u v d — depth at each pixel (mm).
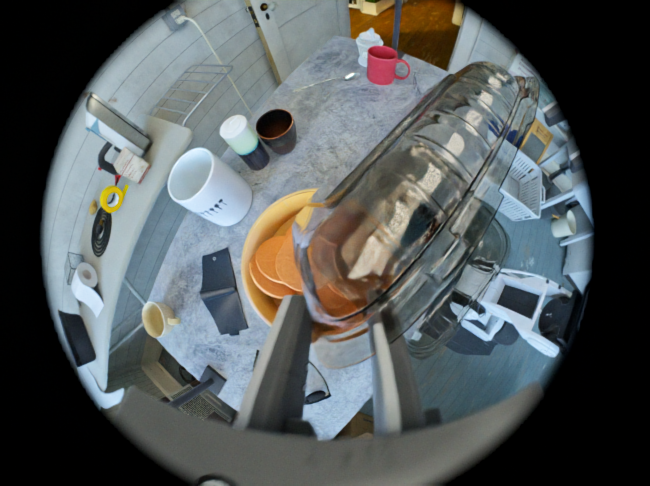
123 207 435
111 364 801
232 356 435
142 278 953
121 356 896
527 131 980
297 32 849
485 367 975
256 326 440
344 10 947
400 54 509
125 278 592
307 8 734
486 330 781
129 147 396
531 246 1051
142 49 362
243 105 1034
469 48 758
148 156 449
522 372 888
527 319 363
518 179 1112
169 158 431
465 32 655
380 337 59
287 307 81
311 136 499
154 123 475
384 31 1556
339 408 385
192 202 334
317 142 494
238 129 362
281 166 495
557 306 299
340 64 538
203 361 441
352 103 503
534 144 937
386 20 1606
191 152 350
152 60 439
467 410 927
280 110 420
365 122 488
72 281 345
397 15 354
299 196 378
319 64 548
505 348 970
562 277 941
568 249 914
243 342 438
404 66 511
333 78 512
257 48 827
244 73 885
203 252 486
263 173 498
